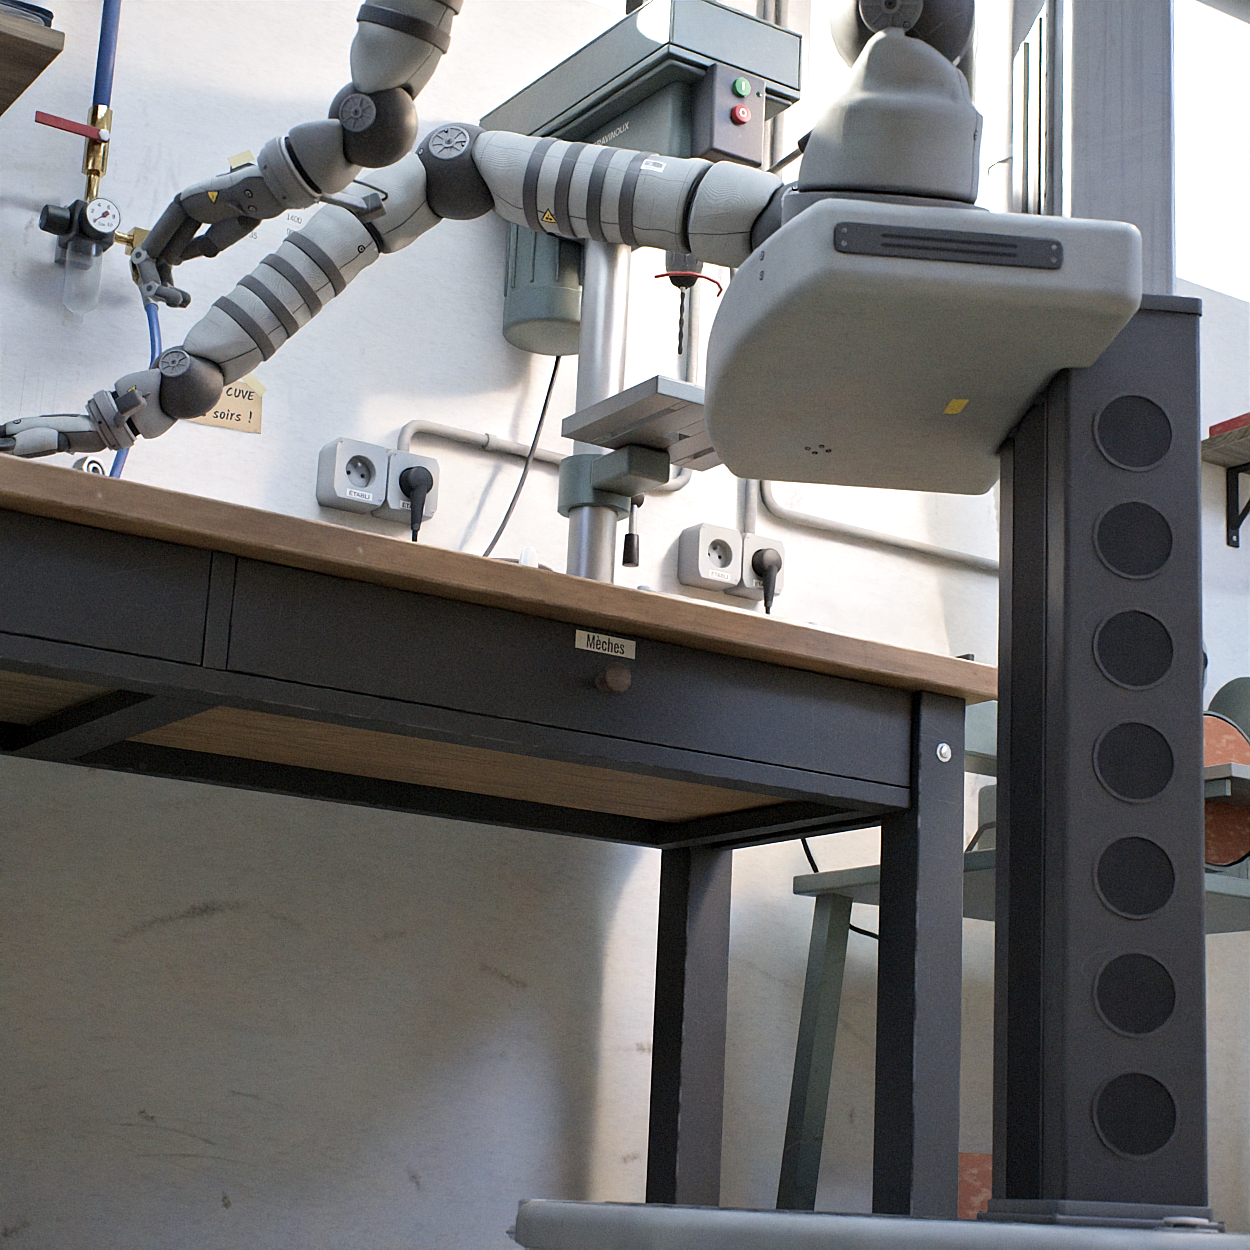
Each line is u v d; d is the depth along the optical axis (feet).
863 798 8.062
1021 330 6.281
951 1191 7.935
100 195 8.919
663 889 9.386
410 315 9.607
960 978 8.117
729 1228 5.495
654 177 7.878
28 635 6.495
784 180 10.879
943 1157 7.941
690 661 7.748
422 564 7.076
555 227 8.075
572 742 7.434
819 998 9.736
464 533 9.574
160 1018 8.498
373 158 6.566
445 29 6.569
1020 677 6.844
